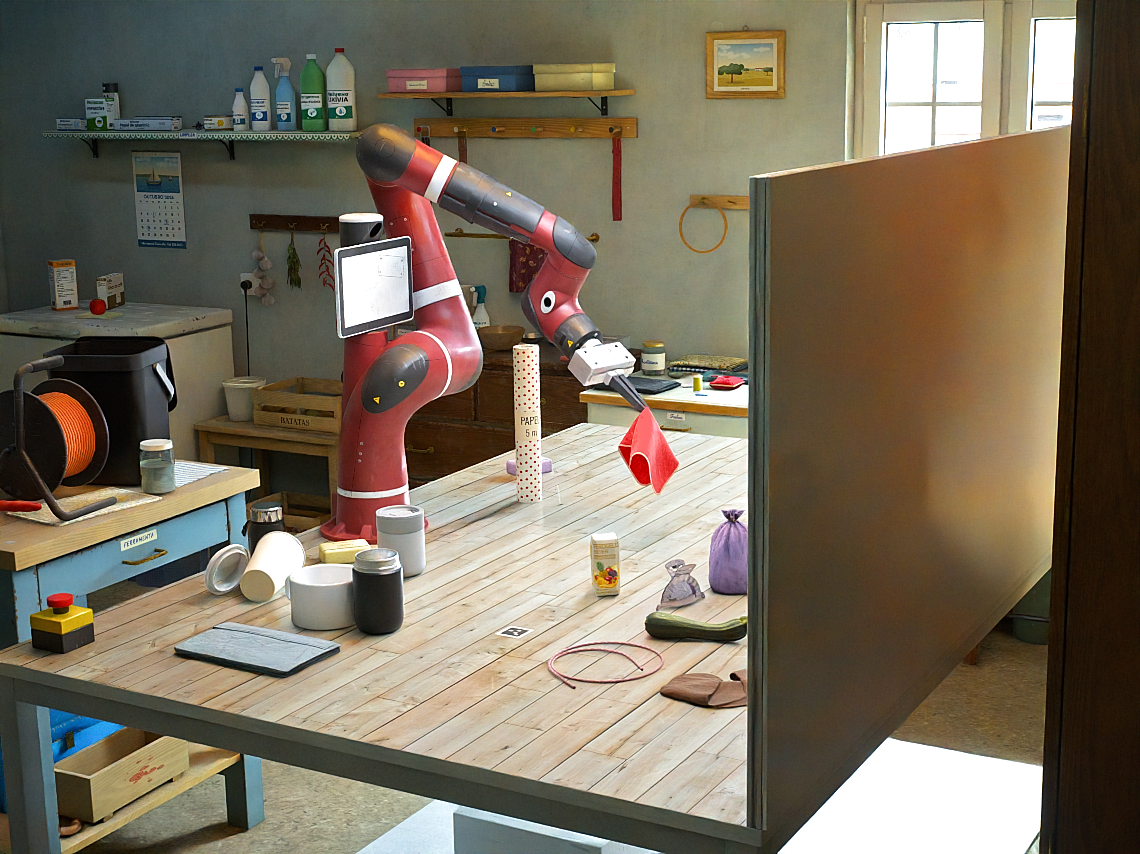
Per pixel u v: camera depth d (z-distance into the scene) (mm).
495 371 5857
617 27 5795
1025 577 2965
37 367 3480
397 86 5993
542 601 2822
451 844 3459
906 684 2393
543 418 5800
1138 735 2086
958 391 2487
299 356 6741
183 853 3954
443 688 2437
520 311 6204
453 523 3311
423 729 2288
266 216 6658
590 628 2683
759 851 1999
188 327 6561
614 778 2120
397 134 3122
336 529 3214
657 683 2441
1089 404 2035
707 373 5628
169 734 2445
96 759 3807
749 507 1897
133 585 6017
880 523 2229
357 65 6337
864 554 2184
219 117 6467
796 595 1985
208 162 6770
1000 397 2692
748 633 1929
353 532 3207
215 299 6892
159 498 3677
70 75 7032
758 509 1892
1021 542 2894
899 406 2254
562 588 2890
